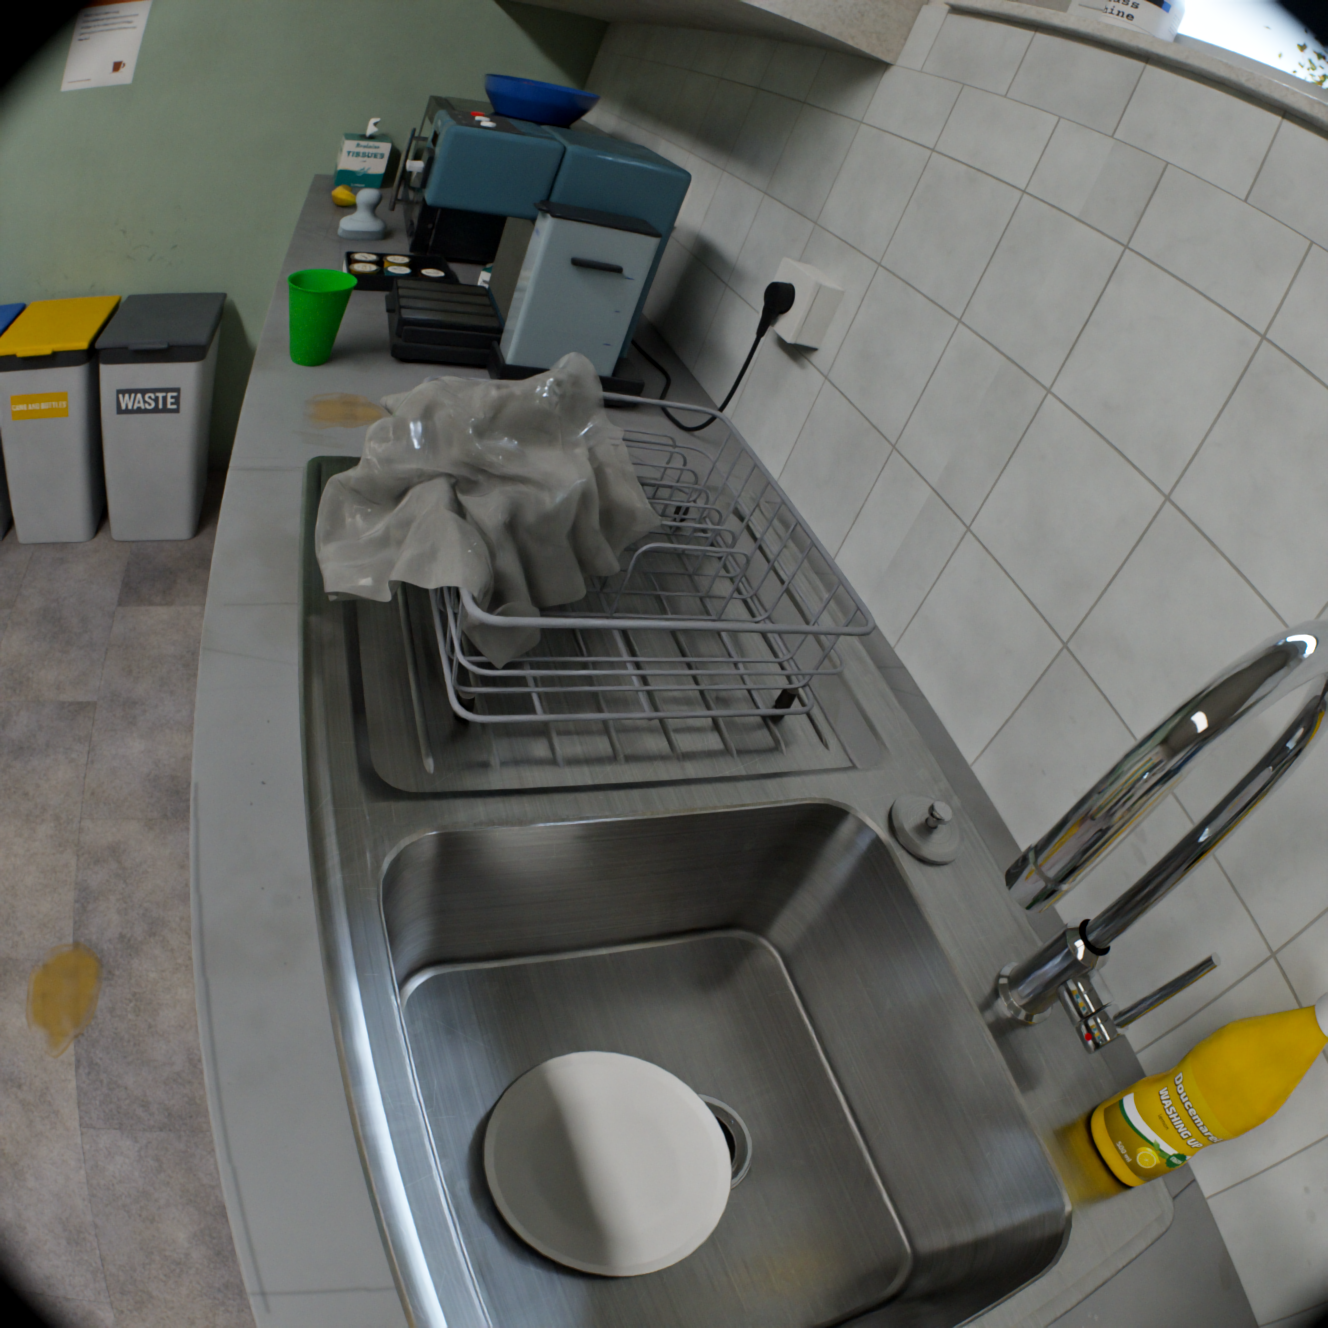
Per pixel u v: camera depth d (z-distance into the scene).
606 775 0.571
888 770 0.663
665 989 0.647
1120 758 0.274
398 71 1.449
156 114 1.255
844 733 0.682
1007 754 0.666
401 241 1.279
